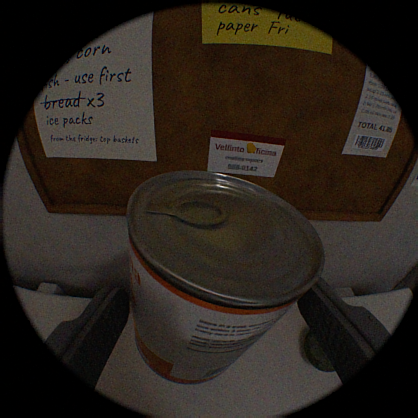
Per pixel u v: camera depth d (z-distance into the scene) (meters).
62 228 0.310
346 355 0.051
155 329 0.073
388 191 0.269
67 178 0.239
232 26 0.145
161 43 0.153
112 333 0.072
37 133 0.196
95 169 0.233
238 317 0.054
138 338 0.103
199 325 0.058
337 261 0.400
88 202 0.266
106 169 0.234
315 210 0.290
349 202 0.282
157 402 0.222
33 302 0.308
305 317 0.082
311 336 0.290
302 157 0.233
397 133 0.208
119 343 0.282
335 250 0.374
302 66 0.168
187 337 0.065
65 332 0.055
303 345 0.296
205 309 0.052
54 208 0.263
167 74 0.171
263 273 0.062
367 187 0.264
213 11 0.135
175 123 0.203
